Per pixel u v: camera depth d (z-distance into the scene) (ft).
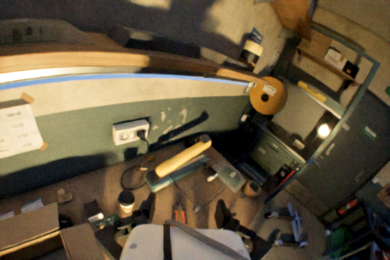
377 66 2.275
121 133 1.698
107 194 1.667
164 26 1.378
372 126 3.815
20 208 0.808
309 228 5.254
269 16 2.518
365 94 3.850
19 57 0.226
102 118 1.535
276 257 3.799
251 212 2.308
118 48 0.595
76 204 1.326
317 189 5.930
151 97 1.931
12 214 0.687
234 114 4.583
